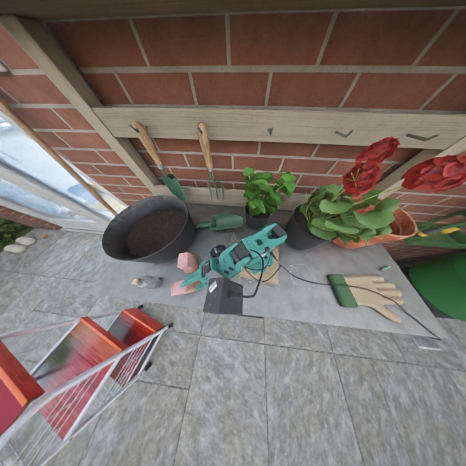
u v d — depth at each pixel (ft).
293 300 1.145
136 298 1.153
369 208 1.408
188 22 0.685
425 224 2.112
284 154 1.307
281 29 0.678
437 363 2.658
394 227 1.223
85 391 1.555
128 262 1.370
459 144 0.921
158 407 2.310
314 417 2.244
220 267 0.758
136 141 1.336
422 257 3.590
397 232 1.167
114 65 0.856
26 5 0.542
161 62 0.825
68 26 0.731
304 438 2.113
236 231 1.636
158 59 0.814
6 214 3.886
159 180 1.841
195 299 1.150
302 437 2.119
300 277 1.272
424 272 2.637
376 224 0.639
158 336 2.705
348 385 2.475
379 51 0.707
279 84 0.863
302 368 2.621
